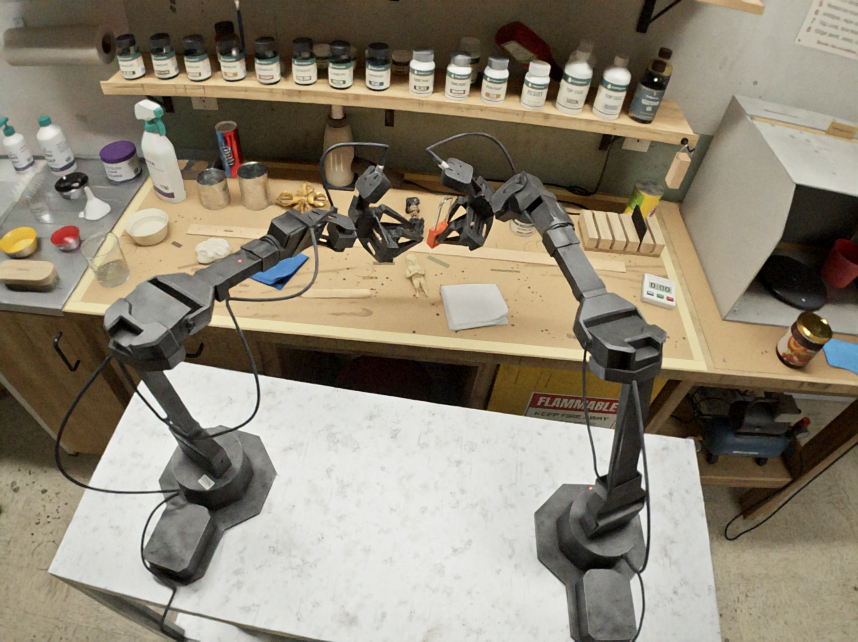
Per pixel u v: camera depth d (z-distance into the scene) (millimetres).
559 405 1334
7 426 1848
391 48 1236
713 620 858
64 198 1365
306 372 1773
